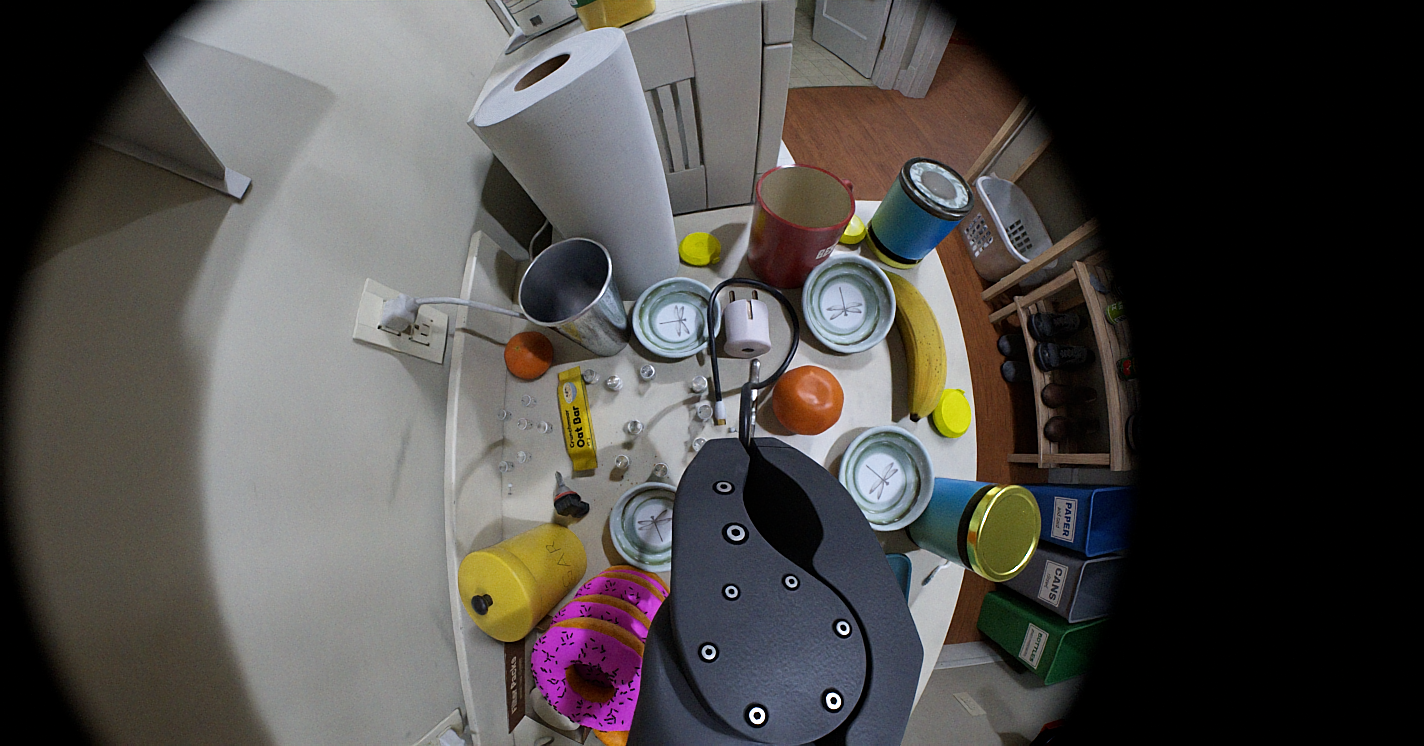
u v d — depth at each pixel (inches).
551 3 3.82
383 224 8.17
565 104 3.19
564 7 3.99
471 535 12.05
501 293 13.73
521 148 4.31
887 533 5.96
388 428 9.63
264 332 5.20
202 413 3.81
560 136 3.91
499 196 14.51
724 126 6.25
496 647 13.01
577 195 5.68
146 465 2.45
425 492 11.27
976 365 16.80
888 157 19.43
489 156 12.99
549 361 12.27
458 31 7.21
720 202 10.42
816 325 7.30
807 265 6.39
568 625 6.49
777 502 3.44
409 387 10.48
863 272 5.65
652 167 5.27
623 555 10.09
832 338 7.11
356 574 7.94
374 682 7.50
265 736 3.22
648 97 5.73
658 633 2.35
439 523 11.90
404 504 10.23
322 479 7.18
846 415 7.09
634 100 3.44
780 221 5.40
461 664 10.94
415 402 10.80
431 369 11.49
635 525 10.51
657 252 8.35
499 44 10.71
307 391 6.68
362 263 7.80
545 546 10.02
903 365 5.85
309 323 6.47
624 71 2.79
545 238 20.32
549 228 20.88
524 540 9.97
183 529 3.17
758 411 8.76
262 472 5.39
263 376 5.35
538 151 4.34
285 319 5.72
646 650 2.28
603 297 7.19
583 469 11.71
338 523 7.58
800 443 7.95
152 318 2.29
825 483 2.68
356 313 7.98
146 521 2.32
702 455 4.25
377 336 8.74
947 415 4.63
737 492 3.12
